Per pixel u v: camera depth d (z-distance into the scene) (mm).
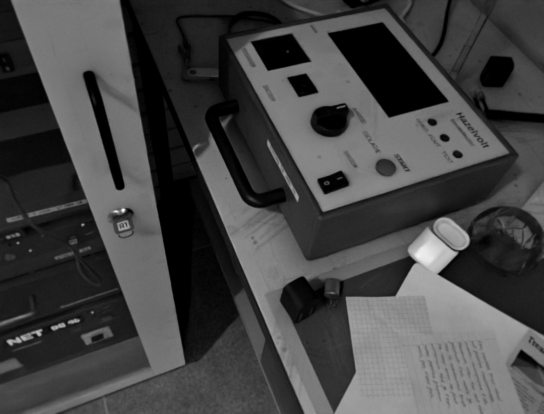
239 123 611
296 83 569
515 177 638
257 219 569
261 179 602
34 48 393
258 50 585
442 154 515
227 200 581
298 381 470
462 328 512
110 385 1111
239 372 1300
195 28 756
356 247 559
